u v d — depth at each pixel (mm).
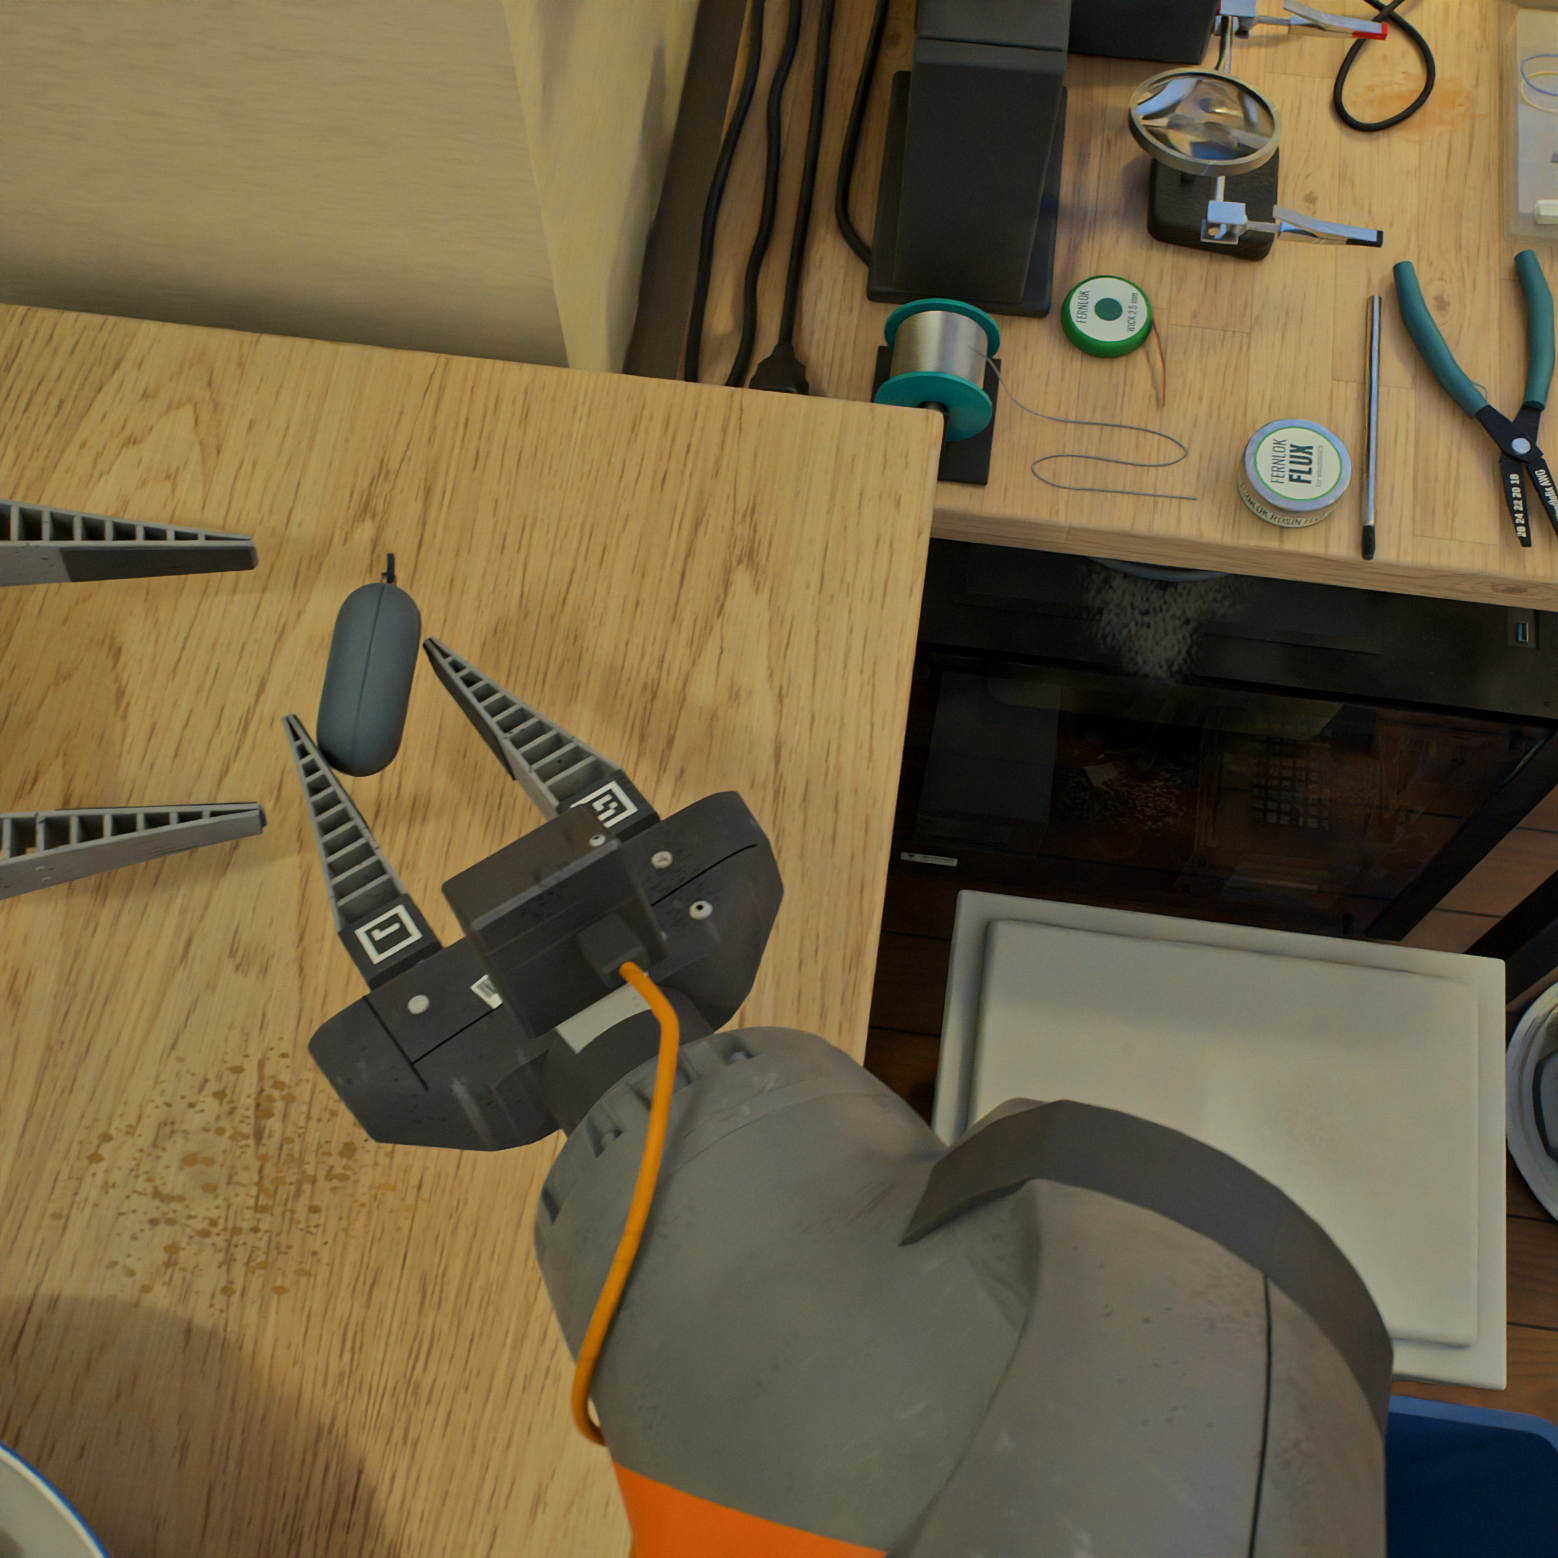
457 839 699
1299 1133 1132
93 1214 649
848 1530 362
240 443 764
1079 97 991
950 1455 361
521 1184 652
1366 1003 1161
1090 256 953
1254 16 921
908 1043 1599
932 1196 397
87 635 732
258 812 600
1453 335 934
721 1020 539
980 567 1248
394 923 548
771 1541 371
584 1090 493
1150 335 935
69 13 656
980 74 778
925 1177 412
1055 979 1168
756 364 930
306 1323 635
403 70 659
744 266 952
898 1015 1608
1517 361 928
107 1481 617
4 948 685
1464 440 911
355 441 764
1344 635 1228
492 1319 635
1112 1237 353
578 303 817
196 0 642
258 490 755
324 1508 613
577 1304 443
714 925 522
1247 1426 316
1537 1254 1531
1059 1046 1152
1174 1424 310
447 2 627
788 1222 415
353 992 678
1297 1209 384
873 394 919
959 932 1195
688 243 1133
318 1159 655
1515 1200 1547
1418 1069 1146
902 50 1003
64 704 721
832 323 939
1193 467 907
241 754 713
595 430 765
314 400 771
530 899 458
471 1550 608
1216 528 894
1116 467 907
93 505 753
